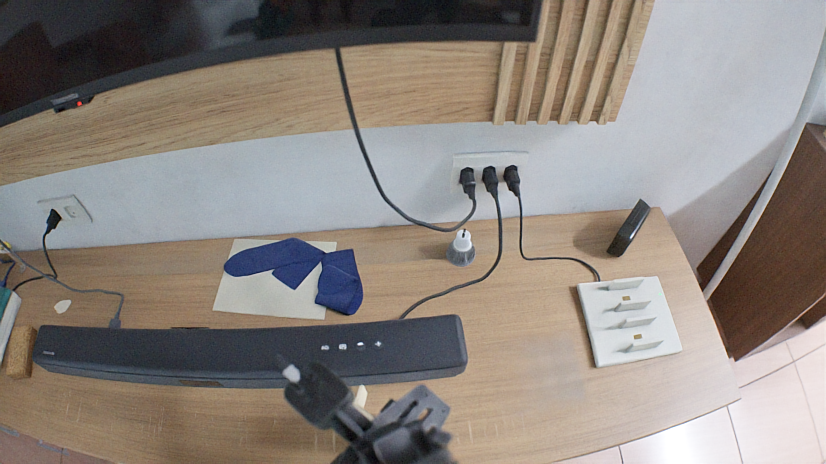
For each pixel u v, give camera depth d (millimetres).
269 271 658
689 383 516
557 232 714
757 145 632
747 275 797
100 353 483
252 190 627
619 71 460
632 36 418
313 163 597
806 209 592
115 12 247
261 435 487
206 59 306
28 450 755
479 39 323
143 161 545
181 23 273
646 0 385
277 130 503
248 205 653
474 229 720
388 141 579
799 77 490
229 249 691
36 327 553
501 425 502
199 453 459
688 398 500
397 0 289
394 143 583
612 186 700
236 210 659
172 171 571
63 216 595
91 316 585
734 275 849
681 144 623
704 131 599
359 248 693
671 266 661
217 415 499
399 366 503
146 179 575
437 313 616
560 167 650
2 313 513
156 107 442
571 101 497
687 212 792
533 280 651
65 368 469
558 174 663
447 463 236
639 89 529
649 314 588
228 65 418
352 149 584
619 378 535
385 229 720
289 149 571
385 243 701
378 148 588
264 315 608
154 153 500
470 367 559
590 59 454
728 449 829
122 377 488
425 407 357
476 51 442
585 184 689
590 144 613
